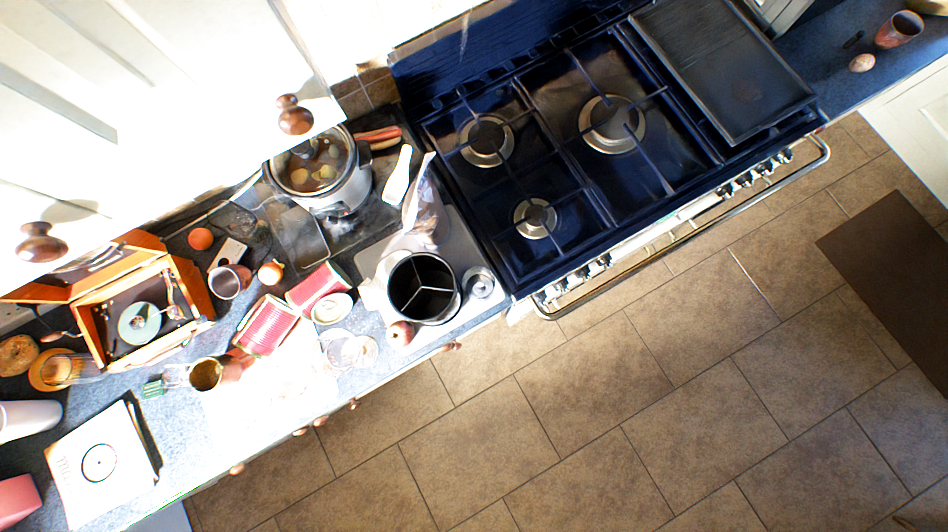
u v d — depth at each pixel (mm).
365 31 813
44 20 280
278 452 1715
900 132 1870
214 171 516
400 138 974
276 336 857
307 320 924
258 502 1673
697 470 1647
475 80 1069
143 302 873
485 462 1680
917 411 1670
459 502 1649
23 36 282
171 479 859
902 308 1760
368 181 920
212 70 375
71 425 891
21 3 267
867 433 1657
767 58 995
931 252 1811
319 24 750
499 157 978
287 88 436
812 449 1650
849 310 1774
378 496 1663
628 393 1722
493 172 1013
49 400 890
